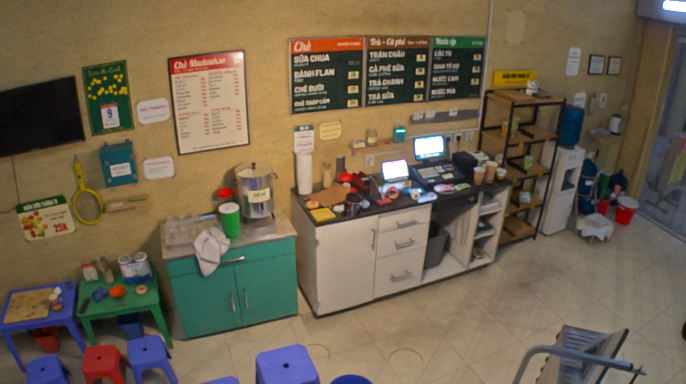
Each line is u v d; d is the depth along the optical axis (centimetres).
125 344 287.6
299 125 307.3
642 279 357.1
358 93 312.7
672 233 429.3
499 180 343.7
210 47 258.6
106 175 251.2
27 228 251.7
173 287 270.4
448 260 378.7
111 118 248.5
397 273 331.3
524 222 458.4
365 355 293.9
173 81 256.8
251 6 257.3
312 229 290.0
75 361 264.1
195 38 252.2
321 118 311.8
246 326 316.5
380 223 302.2
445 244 393.3
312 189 324.0
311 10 273.8
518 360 283.7
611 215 471.6
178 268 266.1
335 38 287.3
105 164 246.4
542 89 372.4
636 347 280.2
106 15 222.0
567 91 405.2
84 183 259.6
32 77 216.2
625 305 326.3
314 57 287.6
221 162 295.5
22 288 266.1
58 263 272.6
